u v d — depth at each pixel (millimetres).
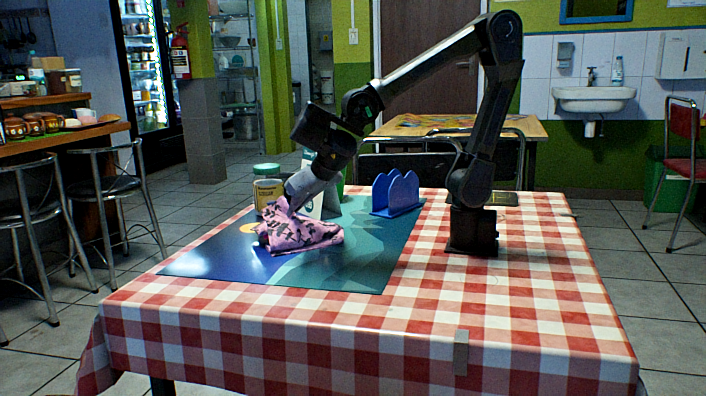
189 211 3939
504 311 761
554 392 670
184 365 823
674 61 3382
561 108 3759
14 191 2724
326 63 12072
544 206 1252
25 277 2809
